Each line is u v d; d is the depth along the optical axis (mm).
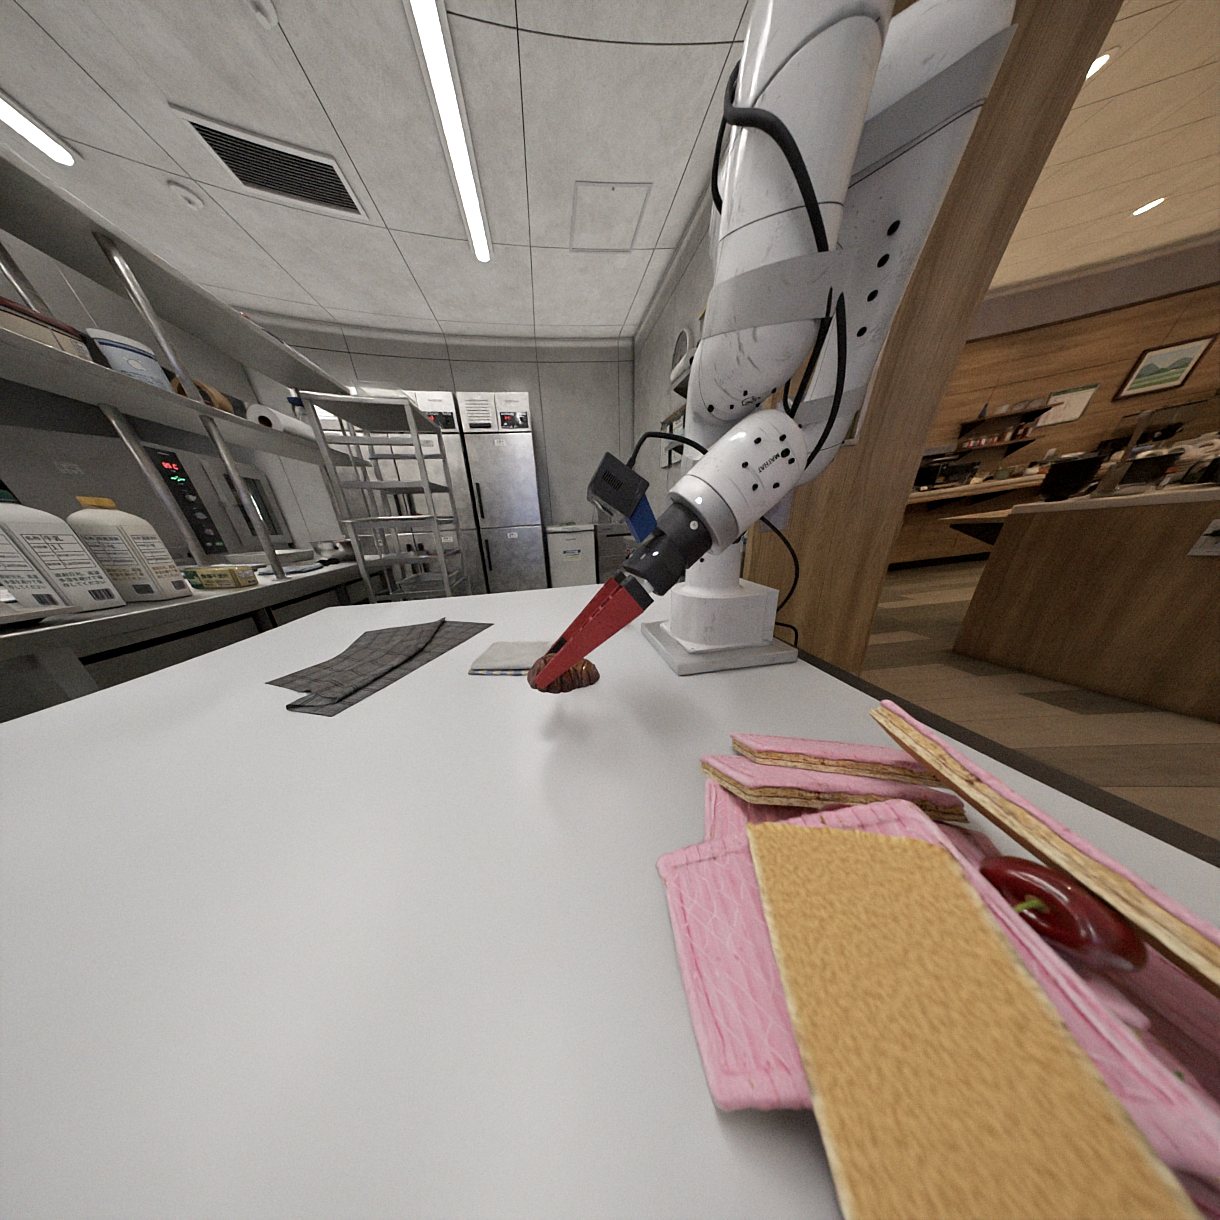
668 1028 158
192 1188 149
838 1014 127
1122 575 1692
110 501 937
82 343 983
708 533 293
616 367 3683
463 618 776
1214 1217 123
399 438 1511
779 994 144
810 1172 135
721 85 1785
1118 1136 110
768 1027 141
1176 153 3020
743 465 269
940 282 1016
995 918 139
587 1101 145
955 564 4331
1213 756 1430
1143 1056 122
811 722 344
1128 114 2572
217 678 547
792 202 240
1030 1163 110
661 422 2860
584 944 184
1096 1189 108
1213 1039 166
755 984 147
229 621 1223
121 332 2554
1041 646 1887
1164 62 2359
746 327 257
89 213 985
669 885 176
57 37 1819
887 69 287
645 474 3605
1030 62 929
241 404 3250
